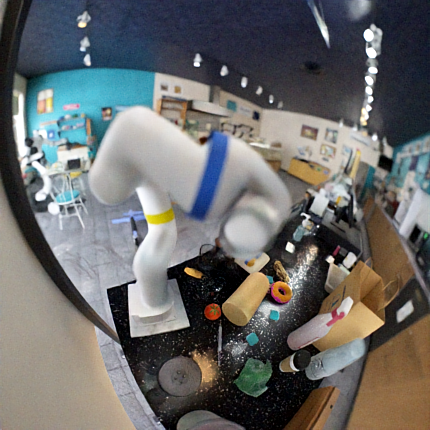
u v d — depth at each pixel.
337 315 0.178
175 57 2.696
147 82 3.850
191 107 4.391
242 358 0.293
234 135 6.828
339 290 0.325
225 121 5.927
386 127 1.175
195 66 3.180
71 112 3.140
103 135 4.012
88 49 1.743
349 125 3.179
